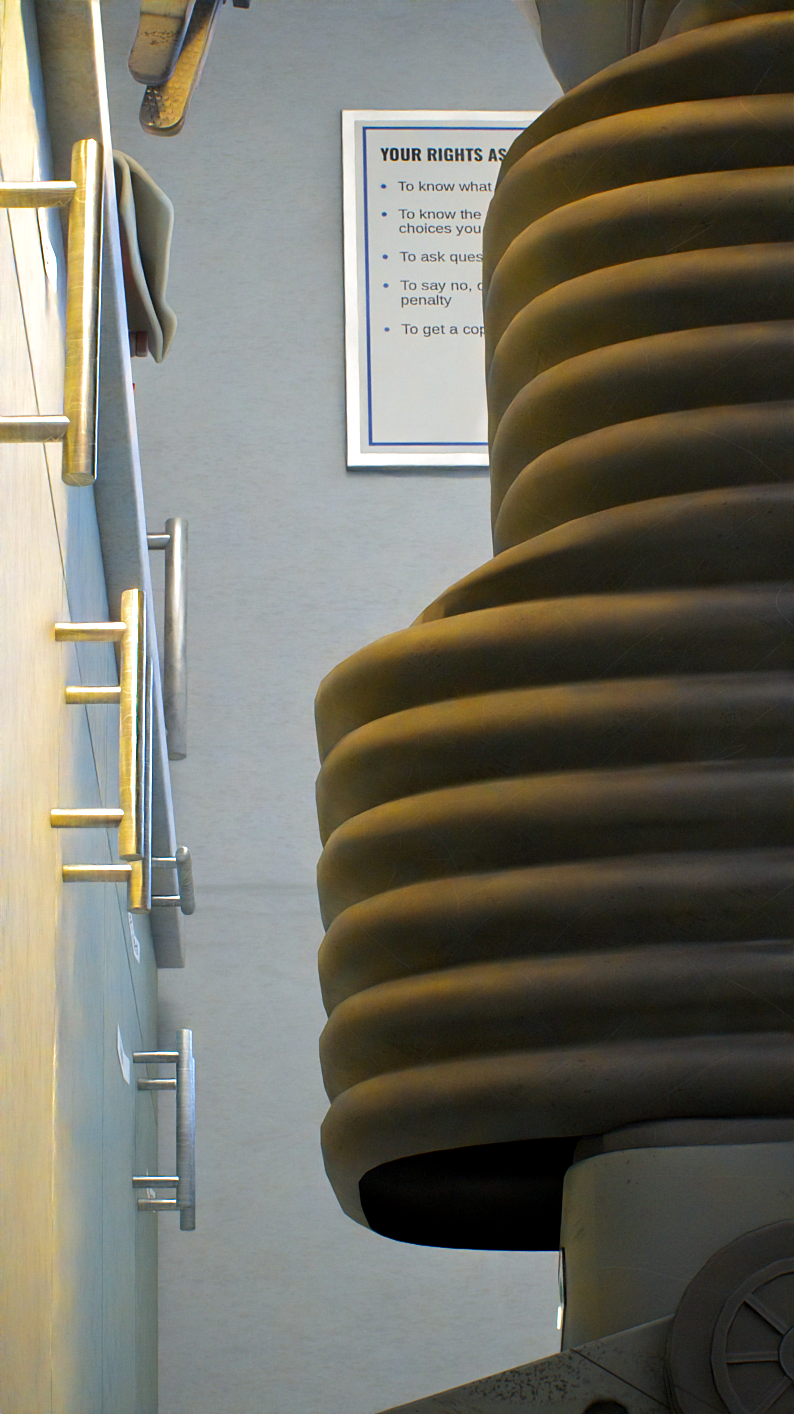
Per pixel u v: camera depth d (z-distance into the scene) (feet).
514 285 3.829
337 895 3.650
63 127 4.514
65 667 4.882
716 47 3.746
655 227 3.694
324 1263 8.695
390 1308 8.653
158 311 9.003
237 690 9.359
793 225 3.674
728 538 3.532
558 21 4.950
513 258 3.816
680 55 3.758
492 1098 3.353
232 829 9.187
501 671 3.564
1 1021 3.648
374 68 10.252
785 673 3.512
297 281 9.917
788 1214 3.264
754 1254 2.991
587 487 3.621
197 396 9.739
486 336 4.002
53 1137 4.497
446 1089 3.374
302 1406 8.533
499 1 10.383
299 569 9.523
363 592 9.503
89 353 3.340
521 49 10.309
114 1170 6.232
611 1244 3.279
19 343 3.970
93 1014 5.570
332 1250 8.710
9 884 3.789
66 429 3.306
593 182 3.780
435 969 3.470
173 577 9.070
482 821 3.477
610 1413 3.065
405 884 3.542
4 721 3.737
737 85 3.765
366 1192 3.975
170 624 9.014
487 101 10.220
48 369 4.506
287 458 9.669
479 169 10.066
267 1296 8.650
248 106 10.171
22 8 3.963
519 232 3.896
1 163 3.686
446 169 10.060
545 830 3.461
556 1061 3.354
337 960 3.568
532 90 10.246
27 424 3.305
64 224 4.791
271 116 10.159
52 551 4.593
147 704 4.886
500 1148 4.115
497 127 10.134
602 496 3.624
